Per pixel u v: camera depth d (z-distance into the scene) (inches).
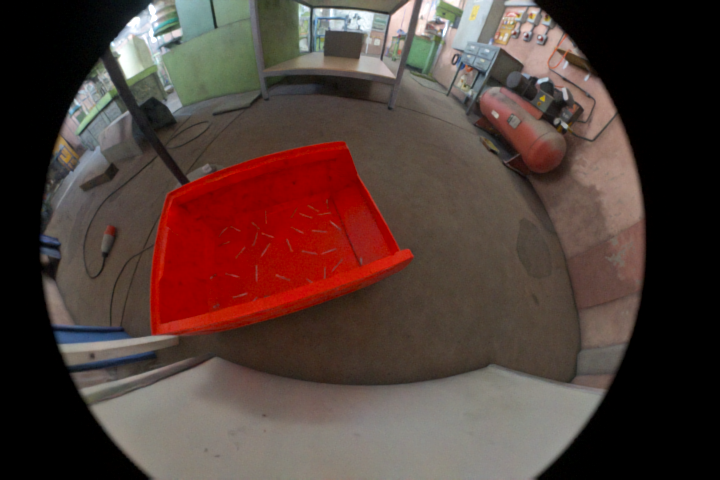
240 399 6.96
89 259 10.92
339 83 46.32
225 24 18.00
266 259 16.04
